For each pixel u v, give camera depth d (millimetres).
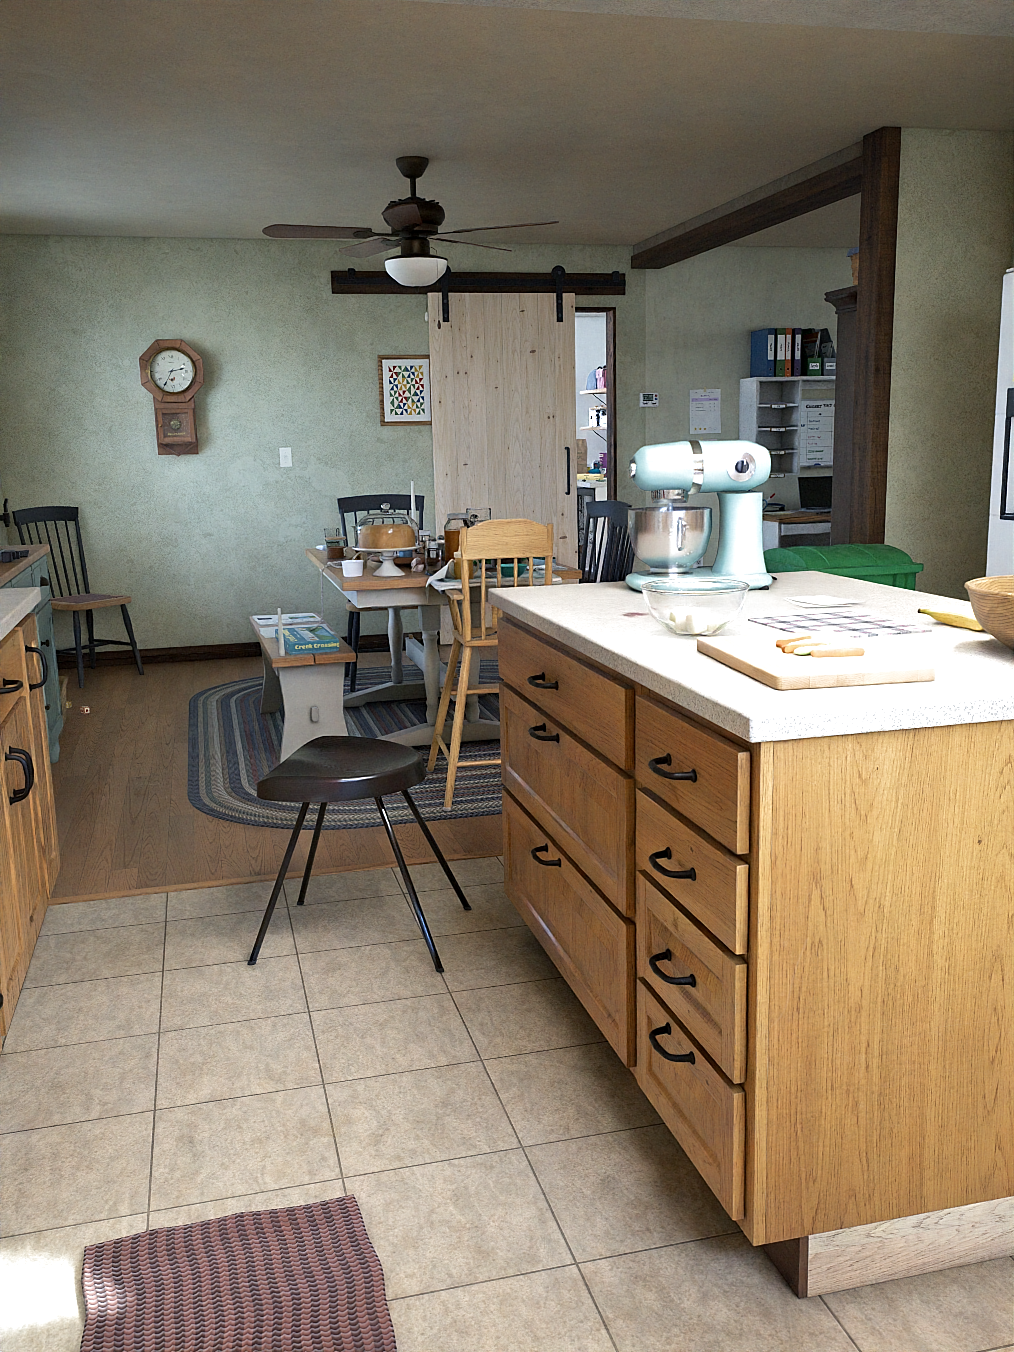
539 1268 1906
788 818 1669
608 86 4124
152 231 6695
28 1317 1832
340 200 5947
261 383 7161
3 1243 2002
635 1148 2218
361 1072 2506
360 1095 2419
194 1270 1914
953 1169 1852
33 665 3166
